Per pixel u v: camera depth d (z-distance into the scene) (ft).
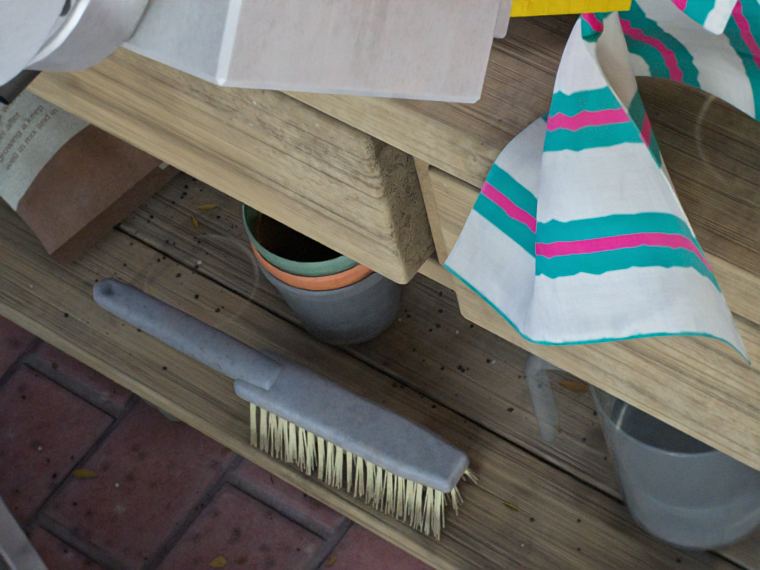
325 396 4.447
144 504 5.470
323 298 4.501
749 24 2.055
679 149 2.335
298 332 4.789
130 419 5.624
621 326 2.134
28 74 2.954
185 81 2.814
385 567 5.278
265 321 4.818
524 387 4.629
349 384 4.693
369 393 4.672
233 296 4.870
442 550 4.430
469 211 2.598
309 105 2.668
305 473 4.579
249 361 4.494
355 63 1.479
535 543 4.411
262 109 2.735
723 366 2.505
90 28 1.449
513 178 2.353
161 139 3.019
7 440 5.640
